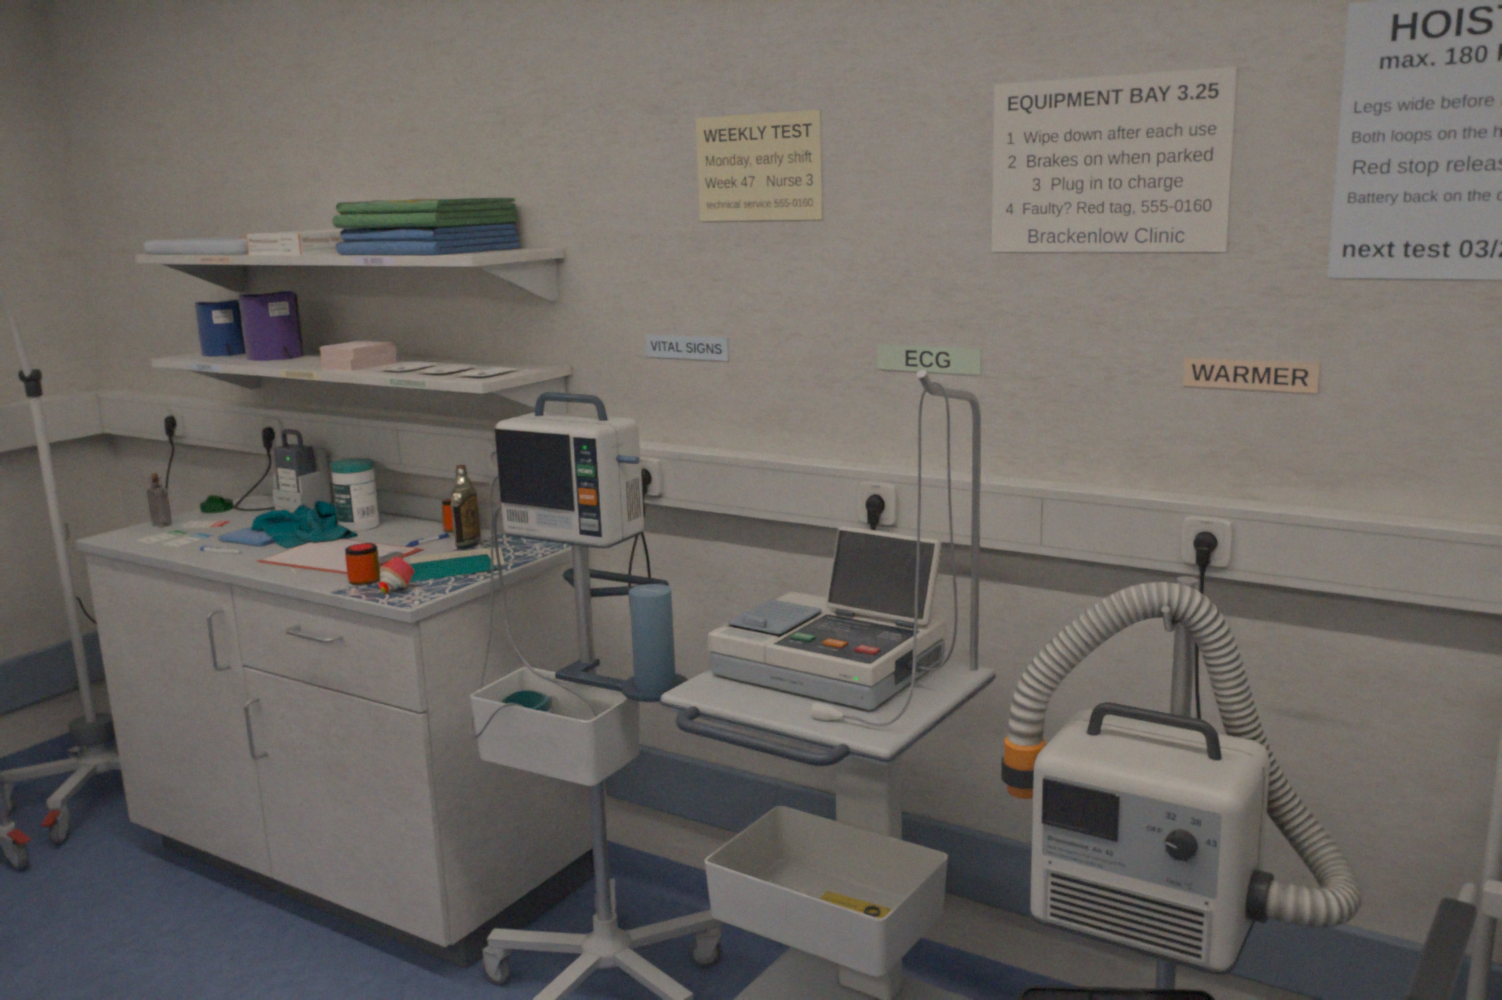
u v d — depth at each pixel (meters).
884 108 2.416
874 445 2.593
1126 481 2.328
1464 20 1.891
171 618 3.112
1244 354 2.168
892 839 2.400
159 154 3.621
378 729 2.773
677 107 2.662
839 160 2.491
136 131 3.653
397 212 2.773
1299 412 2.142
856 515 2.581
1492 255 1.940
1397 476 2.083
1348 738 2.220
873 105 2.427
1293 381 2.133
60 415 3.863
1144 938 1.820
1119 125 2.190
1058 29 2.211
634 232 2.794
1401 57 1.945
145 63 3.562
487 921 2.958
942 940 2.781
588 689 2.590
